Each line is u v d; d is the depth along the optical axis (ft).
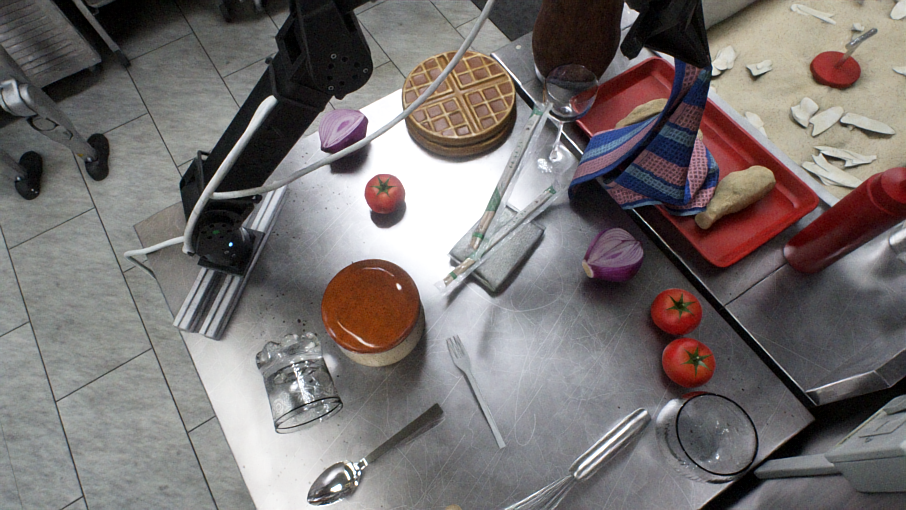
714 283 2.307
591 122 2.684
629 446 2.046
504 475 2.022
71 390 5.234
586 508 1.964
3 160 5.813
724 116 2.578
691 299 2.127
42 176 6.320
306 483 2.040
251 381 2.213
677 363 2.029
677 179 2.177
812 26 3.338
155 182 6.220
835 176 2.874
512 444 2.067
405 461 2.057
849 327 2.204
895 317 2.213
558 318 2.270
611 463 2.024
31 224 6.049
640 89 2.758
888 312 2.223
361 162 2.650
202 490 4.800
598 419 2.092
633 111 2.646
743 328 2.224
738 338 2.203
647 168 2.178
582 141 2.647
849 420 1.933
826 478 1.582
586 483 1.999
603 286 2.322
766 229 2.391
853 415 1.956
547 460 2.037
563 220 2.466
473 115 2.592
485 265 2.315
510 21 7.033
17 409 5.180
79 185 6.246
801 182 2.403
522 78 2.832
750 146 2.529
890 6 3.394
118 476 4.882
